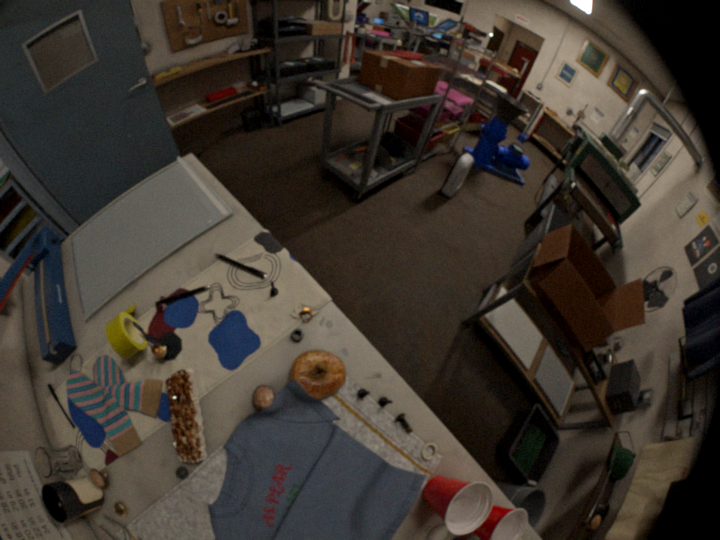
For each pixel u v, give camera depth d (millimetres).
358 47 3943
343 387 411
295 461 353
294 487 332
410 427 370
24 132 561
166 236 533
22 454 209
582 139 1025
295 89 2342
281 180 1901
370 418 388
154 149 1431
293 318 467
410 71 957
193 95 1712
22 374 344
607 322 513
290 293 490
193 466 343
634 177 1063
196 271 509
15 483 143
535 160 2569
